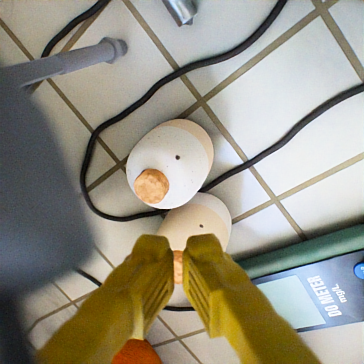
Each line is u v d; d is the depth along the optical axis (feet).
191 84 0.872
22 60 0.992
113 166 1.064
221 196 0.994
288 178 0.906
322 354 1.153
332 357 1.145
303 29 0.742
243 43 0.779
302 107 0.815
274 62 0.789
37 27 0.931
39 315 1.580
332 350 1.131
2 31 0.969
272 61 0.789
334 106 0.792
